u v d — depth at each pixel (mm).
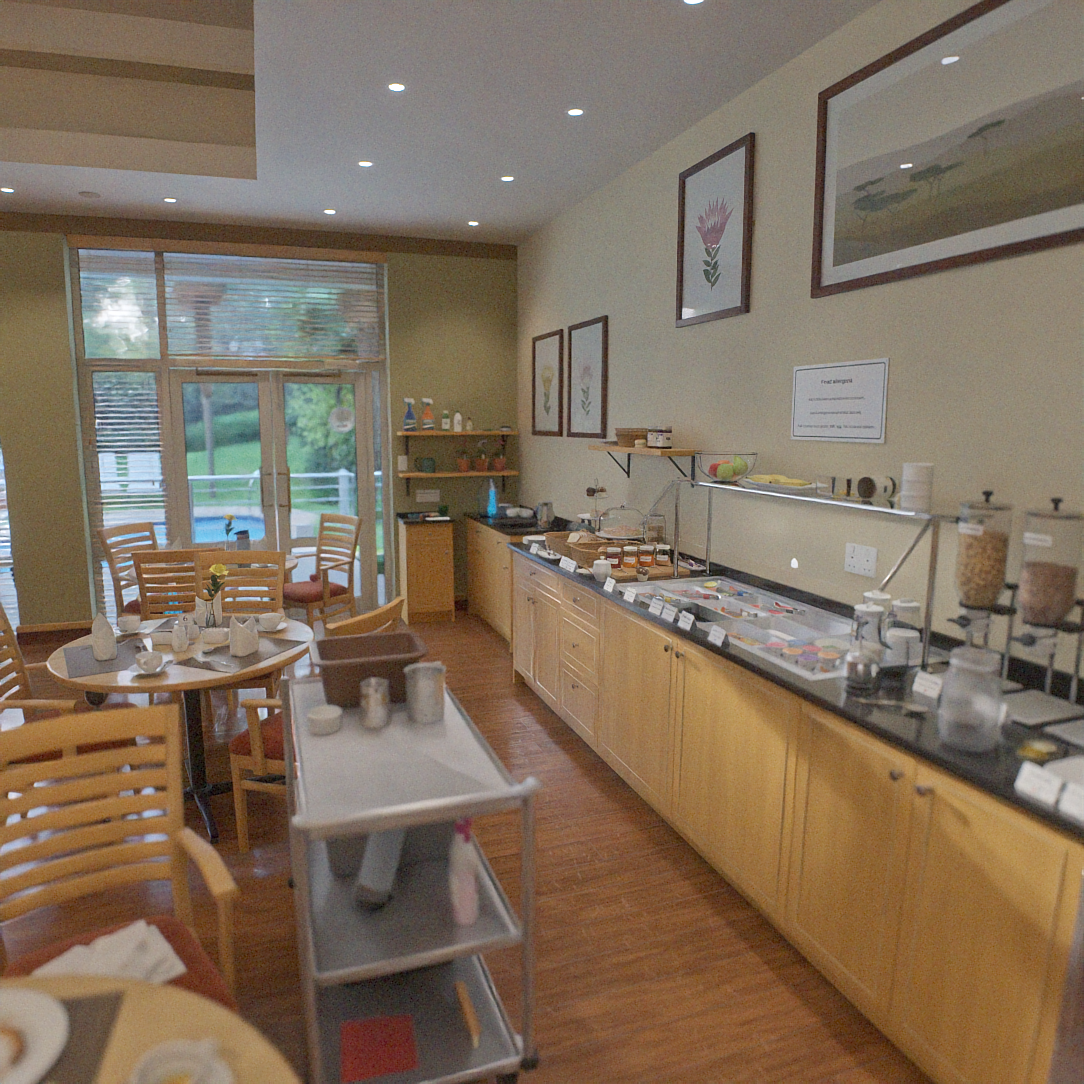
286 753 2314
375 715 1982
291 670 5036
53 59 4241
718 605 3238
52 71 4381
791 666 2305
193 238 5548
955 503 2420
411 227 5764
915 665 2313
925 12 2395
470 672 5014
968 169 2283
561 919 2502
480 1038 1773
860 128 2689
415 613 6243
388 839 1741
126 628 3255
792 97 3037
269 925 2457
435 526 6120
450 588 6238
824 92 2824
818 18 2695
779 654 2463
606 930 2446
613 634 3366
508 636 5483
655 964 2285
